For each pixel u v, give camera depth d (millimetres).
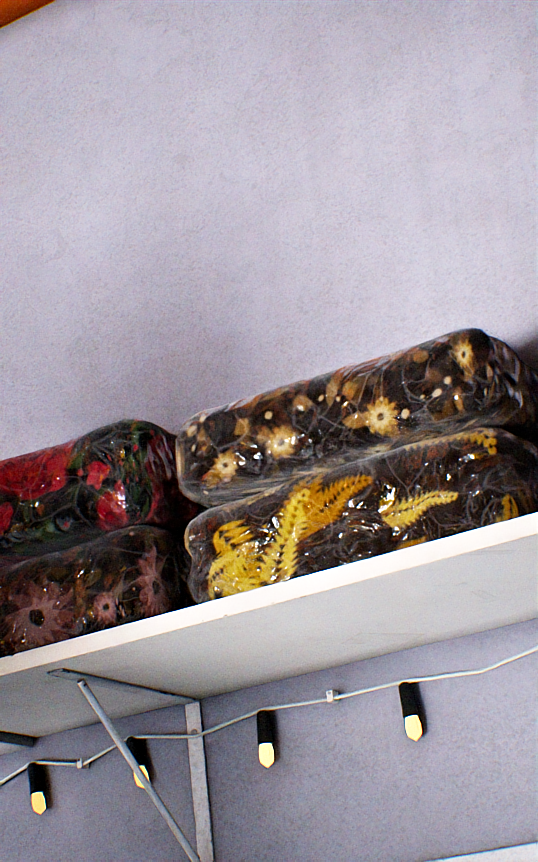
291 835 1896
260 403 1725
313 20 2206
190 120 2276
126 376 2213
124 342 2231
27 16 2514
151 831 1999
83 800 2066
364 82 2132
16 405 2307
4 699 1908
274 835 1908
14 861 2098
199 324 2170
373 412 1649
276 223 2147
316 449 1679
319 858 1869
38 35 2489
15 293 2367
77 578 1809
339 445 1668
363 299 2042
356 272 2058
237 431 1736
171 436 1875
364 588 1618
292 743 1928
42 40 2481
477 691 1821
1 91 2499
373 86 2122
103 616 1763
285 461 1700
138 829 2010
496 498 1566
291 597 1626
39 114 2440
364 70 2137
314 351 2060
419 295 2000
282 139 2179
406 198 2048
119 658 1780
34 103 2452
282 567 1665
